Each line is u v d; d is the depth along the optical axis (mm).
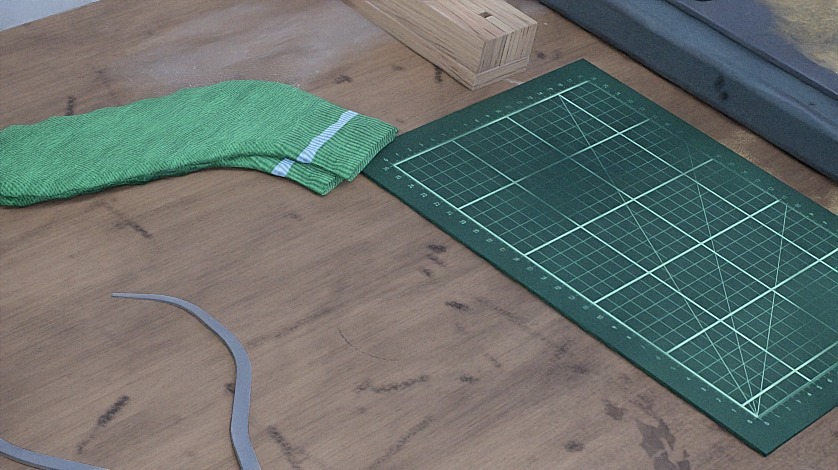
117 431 935
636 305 1090
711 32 1293
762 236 1170
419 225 1117
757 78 1256
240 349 994
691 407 1032
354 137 1141
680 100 1285
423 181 1148
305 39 1256
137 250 1049
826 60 1280
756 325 1097
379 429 972
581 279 1100
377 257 1085
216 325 1007
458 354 1031
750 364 1067
